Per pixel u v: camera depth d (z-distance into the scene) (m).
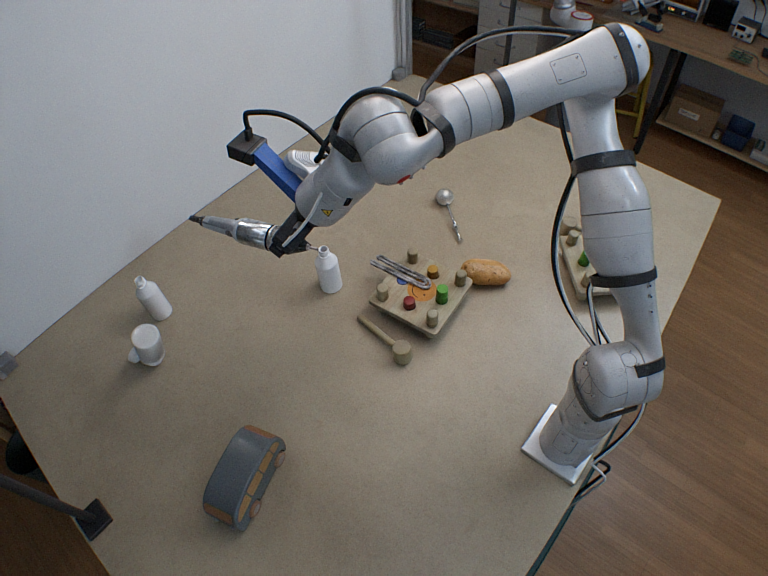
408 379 0.967
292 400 0.951
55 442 0.908
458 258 1.157
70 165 0.953
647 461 1.673
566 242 1.099
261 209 1.306
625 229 0.557
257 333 1.055
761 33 2.273
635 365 0.581
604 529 1.540
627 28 0.518
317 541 0.783
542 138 1.439
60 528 1.612
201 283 1.154
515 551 0.753
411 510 0.808
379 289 1.005
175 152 1.160
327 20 1.322
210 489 0.758
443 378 0.964
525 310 1.053
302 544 0.780
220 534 0.794
